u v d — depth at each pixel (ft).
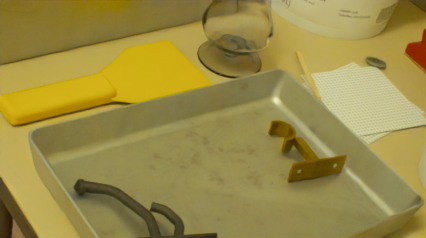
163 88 2.437
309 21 2.912
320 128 2.398
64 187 1.899
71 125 2.104
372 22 2.926
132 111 2.209
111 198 2.051
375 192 2.255
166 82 2.464
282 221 2.112
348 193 2.254
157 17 2.682
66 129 2.100
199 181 2.169
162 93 2.416
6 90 2.322
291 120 2.466
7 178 2.045
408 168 2.416
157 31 2.733
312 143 2.401
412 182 2.367
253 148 2.326
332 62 2.804
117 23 2.584
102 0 2.459
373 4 2.855
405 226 2.208
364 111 2.591
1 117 2.225
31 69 2.425
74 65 2.485
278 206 2.154
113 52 2.582
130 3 2.547
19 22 2.320
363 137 2.489
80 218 1.854
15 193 2.011
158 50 2.593
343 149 2.335
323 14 2.872
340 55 2.853
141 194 2.085
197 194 2.127
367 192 2.267
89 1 2.428
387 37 3.027
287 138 2.307
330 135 2.369
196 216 2.062
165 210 1.999
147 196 2.083
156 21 2.695
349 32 2.922
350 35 2.934
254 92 2.471
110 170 2.132
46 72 2.428
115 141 2.214
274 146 2.353
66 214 1.954
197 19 2.823
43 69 2.437
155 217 2.030
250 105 2.477
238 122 2.409
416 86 2.794
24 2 2.272
